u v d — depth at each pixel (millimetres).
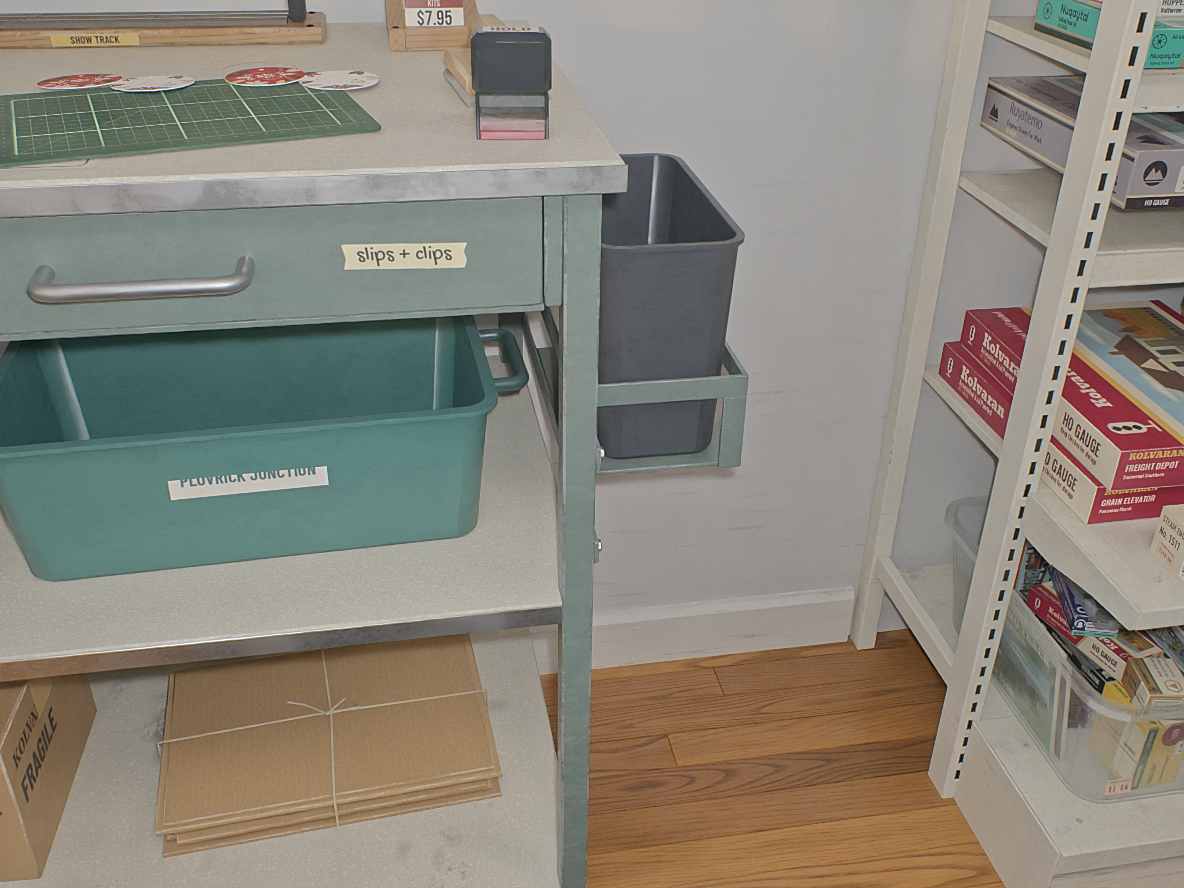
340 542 968
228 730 1209
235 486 911
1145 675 1229
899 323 1425
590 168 733
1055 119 1141
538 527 1014
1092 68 1006
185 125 774
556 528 1013
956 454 1544
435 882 1104
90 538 912
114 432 1100
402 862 1123
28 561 920
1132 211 1207
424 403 1158
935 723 1521
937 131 1293
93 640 872
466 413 911
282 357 1106
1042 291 1110
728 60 1223
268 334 1094
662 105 1234
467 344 1035
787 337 1406
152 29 990
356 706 1241
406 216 742
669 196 1122
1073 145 1042
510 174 725
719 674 1595
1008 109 1226
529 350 1231
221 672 1288
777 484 1514
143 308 740
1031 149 1188
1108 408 1155
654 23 1190
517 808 1184
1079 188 1038
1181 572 1057
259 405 1121
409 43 996
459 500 969
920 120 1297
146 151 724
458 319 1094
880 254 1373
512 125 769
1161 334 1312
